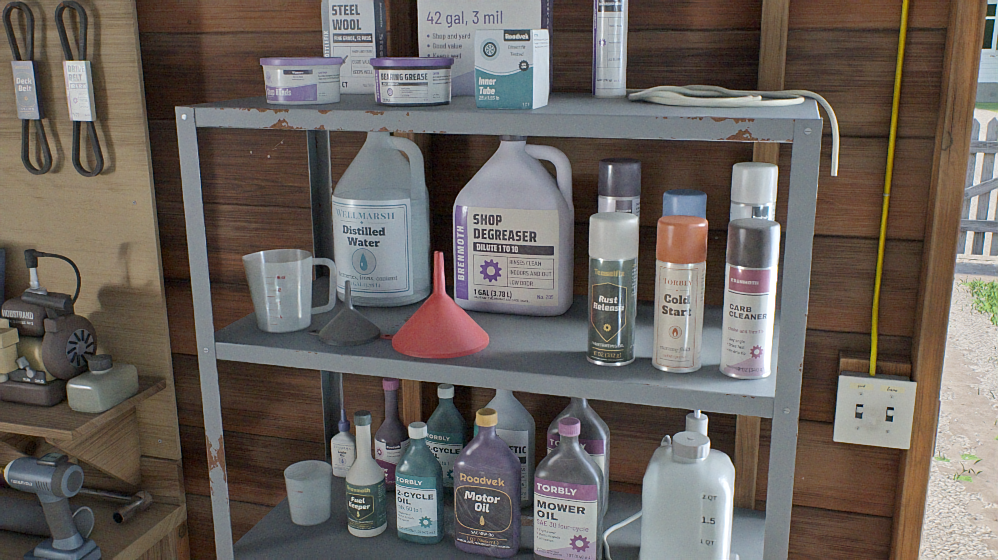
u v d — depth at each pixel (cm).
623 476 178.4
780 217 158.3
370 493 152.2
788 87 152.8
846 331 160.0
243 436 202.2
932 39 145.0
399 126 121.9
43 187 188.9
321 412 194.8
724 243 162.1
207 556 213.5
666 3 155.1
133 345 192.1
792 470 117.7
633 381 122.0
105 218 186.3
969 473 399.7
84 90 177.1
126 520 192.5
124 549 181.8
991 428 443.2
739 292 120.2
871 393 151.6
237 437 202.7
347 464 173.9
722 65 154.9
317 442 197.5
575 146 165.5
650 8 156.0
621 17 137.7
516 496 145.8
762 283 119.2
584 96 144.5
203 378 140.9
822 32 149.3
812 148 107.6
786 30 142.6
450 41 145.9
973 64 136.2
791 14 149.9
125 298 189.7
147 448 197.7
